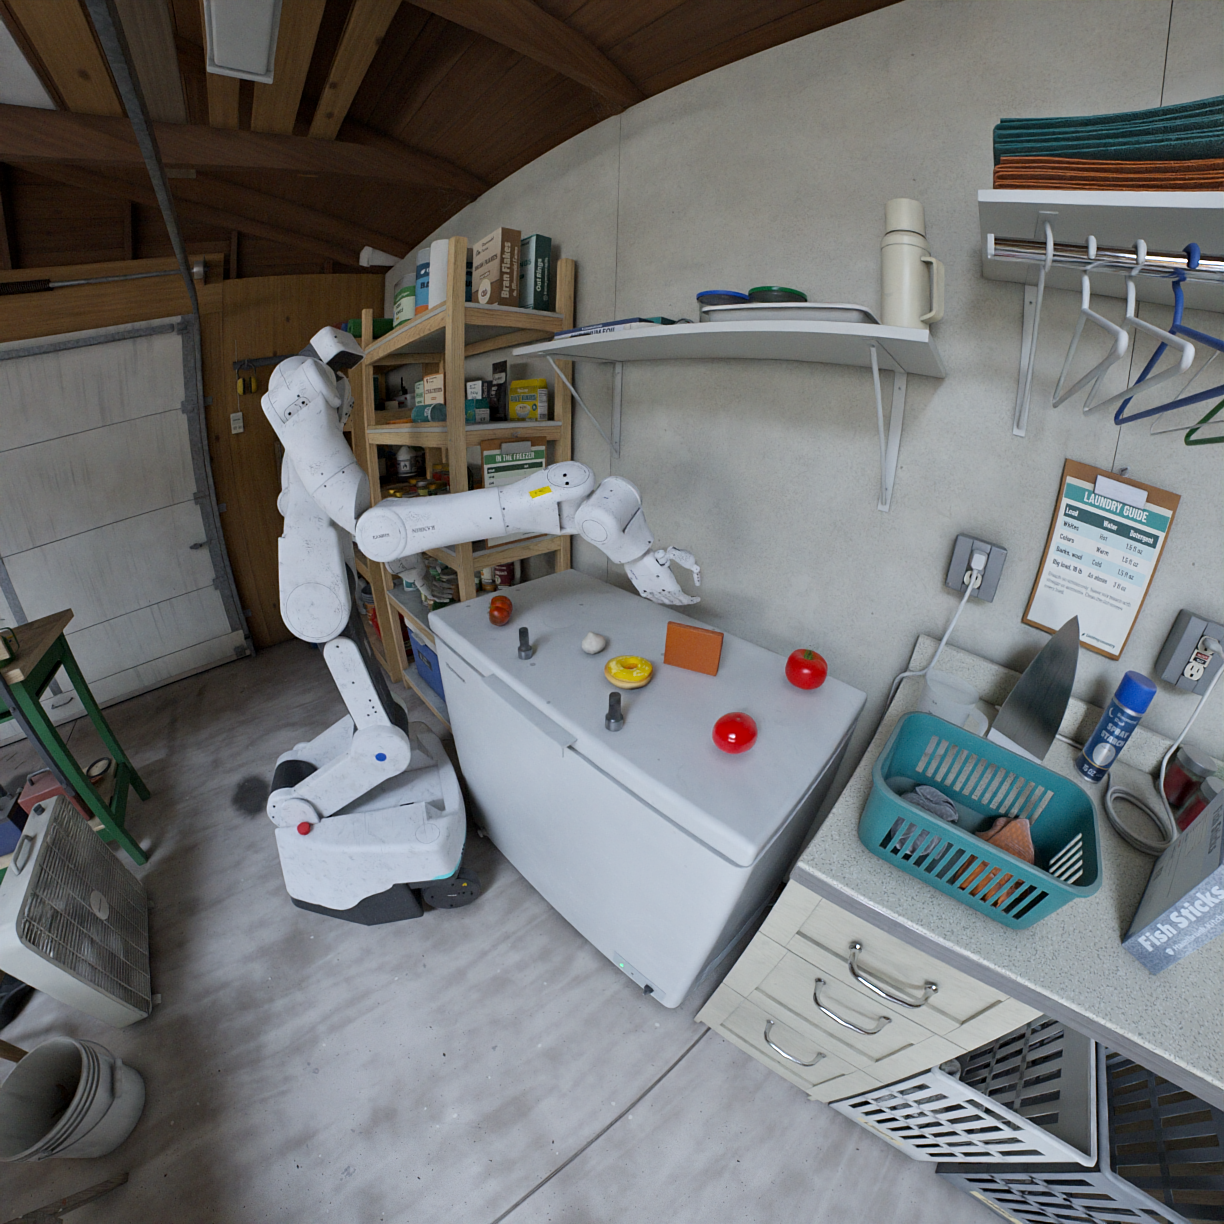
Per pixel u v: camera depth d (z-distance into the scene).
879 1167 0.412
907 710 0.674
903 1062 0.378
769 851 0.592
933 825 0.340
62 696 1.379
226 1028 0.599
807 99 0.503
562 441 1.331
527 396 1.302
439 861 0.990
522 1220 0.380
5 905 0.333
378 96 0.761
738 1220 0.373
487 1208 0.394
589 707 0.774
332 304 2.011
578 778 0.771
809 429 0.846
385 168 1.017
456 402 1.047
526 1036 0.798
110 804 1.005
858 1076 0.451
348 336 0.697
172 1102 0.390
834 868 0.414
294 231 1.619
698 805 0.575
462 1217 0.370
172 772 1.373
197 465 1.770
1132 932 0.212
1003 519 0.605
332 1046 0.662
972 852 0.314
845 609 0.907
